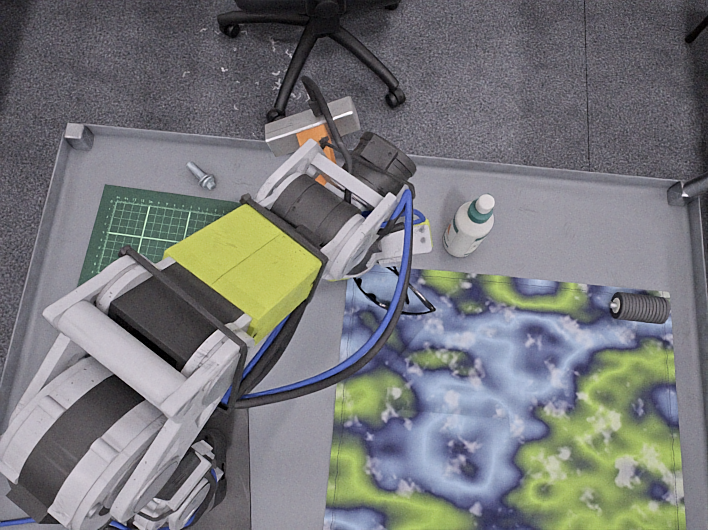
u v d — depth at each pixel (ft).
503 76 5.877
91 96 5.589
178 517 1.493
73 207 2.203
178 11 5.897
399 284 1.311
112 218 2.188
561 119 5.774
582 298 2.201
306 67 5.793
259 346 2.095
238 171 2.276
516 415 2.069
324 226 1.243
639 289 2.222
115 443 0.874
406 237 1.338
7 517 1.903
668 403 2.108
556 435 2.058
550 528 1.973
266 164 2.290
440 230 2.250
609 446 2.056
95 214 2.199
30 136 5.445
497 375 2.105
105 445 0.863
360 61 5.842
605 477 2.027
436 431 2.041
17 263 5.111
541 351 2.137
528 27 6.053
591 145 5.711
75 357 0.965
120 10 5.866
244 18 5.482
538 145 5.683
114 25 5.815
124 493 0.897
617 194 2.329
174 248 1.011
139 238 2.172
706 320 2.130
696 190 2.192
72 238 2.170
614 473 2.032
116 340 0.829
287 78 5.303
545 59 5.956
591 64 5.967
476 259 2.225
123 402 0.918
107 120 5.528
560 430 2.063
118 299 0.892
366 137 1.533
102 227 2.177
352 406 2.049
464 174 2.320
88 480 0.852
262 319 0.999
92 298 0.898
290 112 5.647
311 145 1.341
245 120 5.600
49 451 0.859
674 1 6.237
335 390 2.066
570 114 5.795
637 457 2.051
